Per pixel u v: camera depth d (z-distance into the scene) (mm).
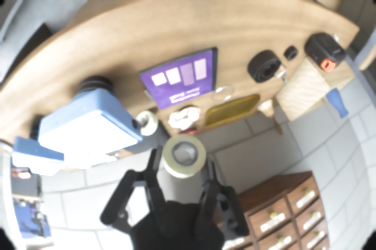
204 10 152
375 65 279
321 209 245
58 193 502
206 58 222
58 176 548
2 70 385
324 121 626
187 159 591
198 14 155
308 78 339
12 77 95
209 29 182
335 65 213
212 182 138
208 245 82
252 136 622
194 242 83
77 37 121
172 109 356
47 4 350
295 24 199
